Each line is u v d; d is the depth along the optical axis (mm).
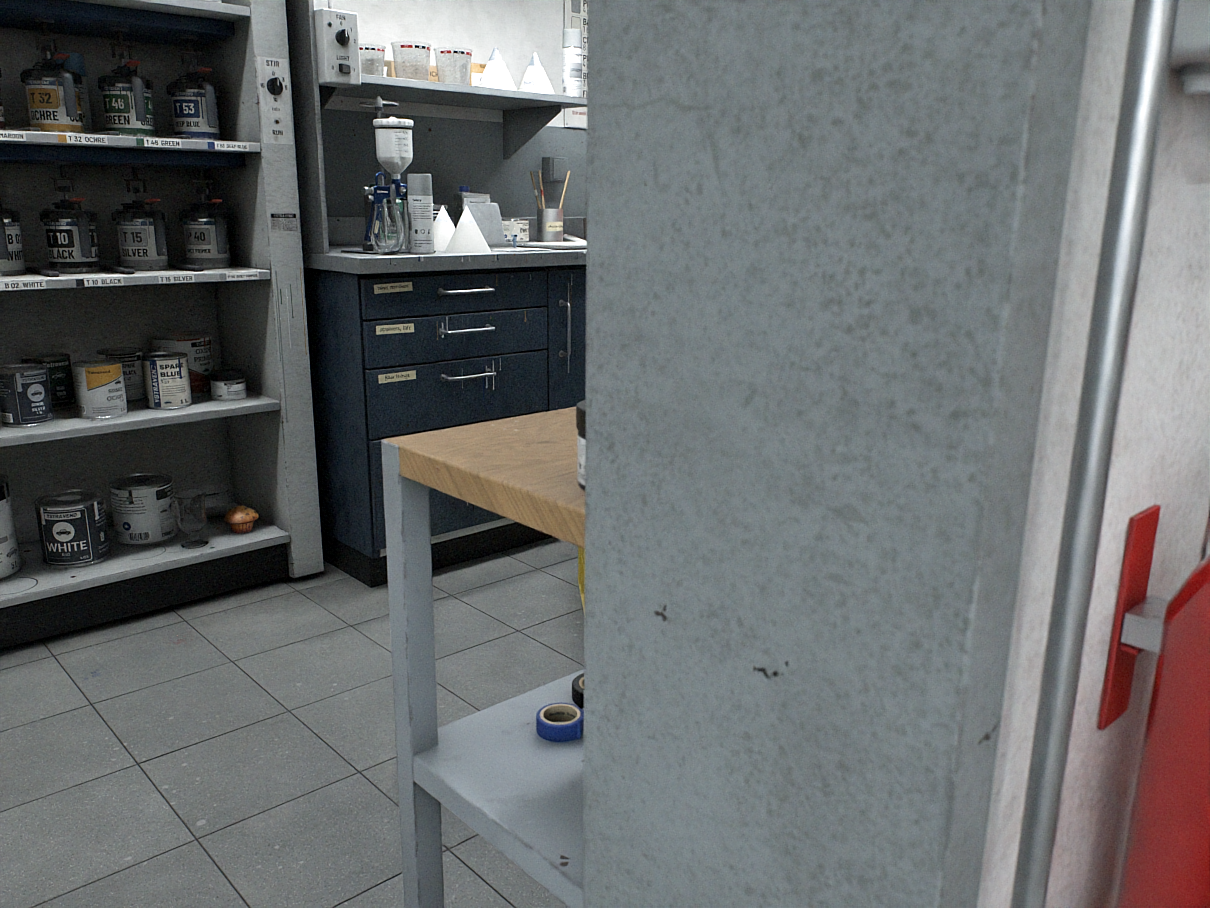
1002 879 552
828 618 497
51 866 1552
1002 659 468
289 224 2482
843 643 493
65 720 1985
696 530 557
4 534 2305
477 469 808
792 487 501
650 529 586
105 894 1491
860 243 448
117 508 2531
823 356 473
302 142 2497
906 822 482
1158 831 553
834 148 450
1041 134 391
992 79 391
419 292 2528
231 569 2590
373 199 2565
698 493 551
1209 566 539
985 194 401
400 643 946
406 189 2610
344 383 2571
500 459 841
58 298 2504
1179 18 439
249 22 2333
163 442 2753
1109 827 672
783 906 555
